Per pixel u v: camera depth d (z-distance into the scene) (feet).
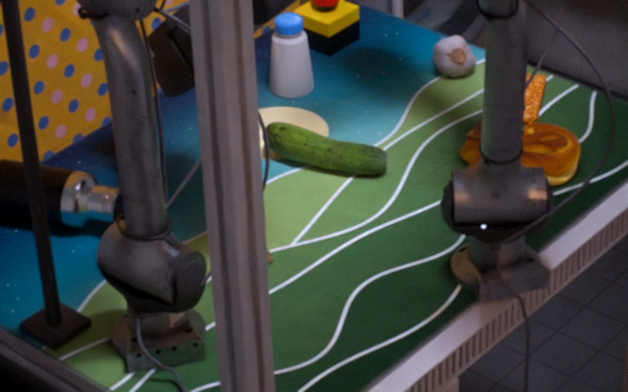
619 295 11.627
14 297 6.841
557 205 7.239
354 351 6.500
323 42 8.306
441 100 7.963
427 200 7.303
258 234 5.491
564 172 7.333
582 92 7.982
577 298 11.619
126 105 5.958
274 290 6.827
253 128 5.287
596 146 7.602
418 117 7.848
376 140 7.701
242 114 5.259
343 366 6.430
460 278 6.796
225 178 5.315
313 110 7.927
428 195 7.333
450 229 7.125
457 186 6.608
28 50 7.365
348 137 7.729
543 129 7.426
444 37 8.447
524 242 6.788
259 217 5.464
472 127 7.763
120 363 6.485
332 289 6.819
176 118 7.911
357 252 7.016
